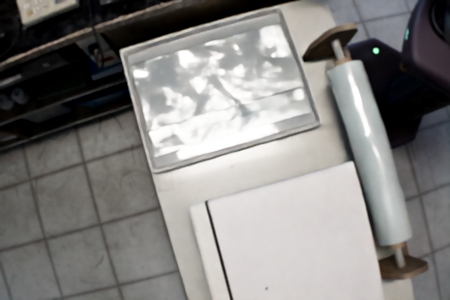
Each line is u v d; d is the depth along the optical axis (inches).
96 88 56.61
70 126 75.41
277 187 29.71
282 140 40.26
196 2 37.14
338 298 28.83
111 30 40.13
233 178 40.20
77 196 74.31
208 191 40.22
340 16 74.60
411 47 34.91
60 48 40.71
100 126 75.11
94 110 70.96
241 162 40.29
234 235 29.59
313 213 29.43
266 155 40.22
